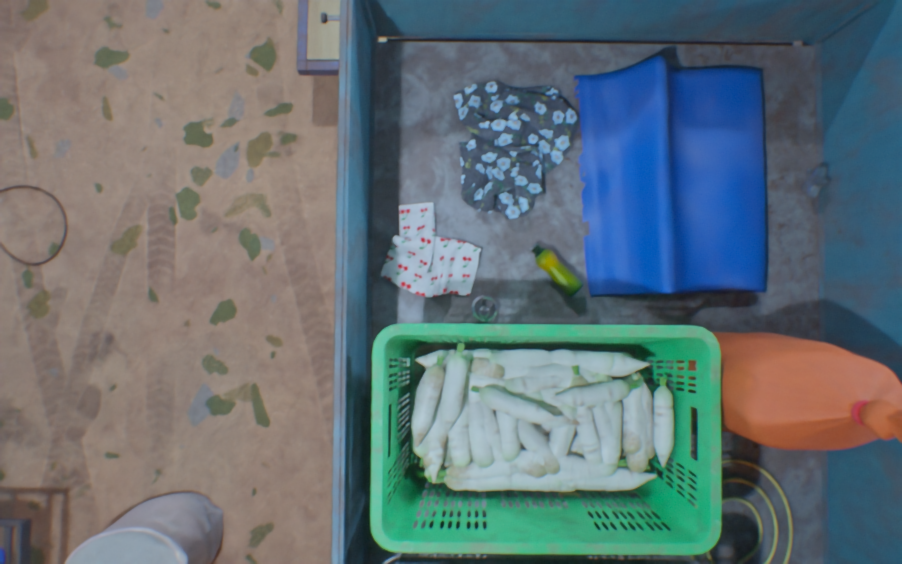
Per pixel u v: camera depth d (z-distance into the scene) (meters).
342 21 1.294
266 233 2.301
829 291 1.561
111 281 2.295
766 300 1.584
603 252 1.590
